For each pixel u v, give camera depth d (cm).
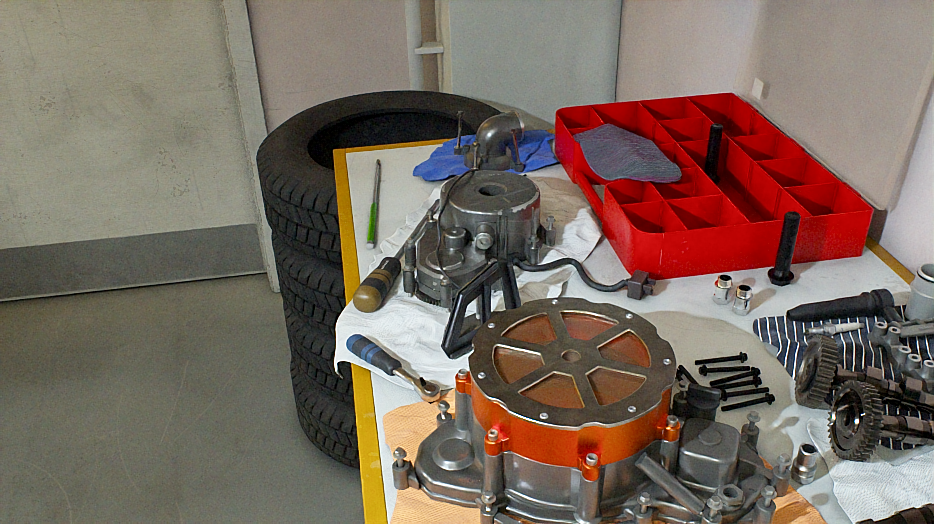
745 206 132.2
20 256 268.7
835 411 88.9
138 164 259.6
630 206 119.7
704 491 81.0
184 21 240.0
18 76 240.2
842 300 106.0
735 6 158.0
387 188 141.1
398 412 94.6
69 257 271.7
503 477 81.0
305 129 194.5
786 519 80.4
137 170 260.5
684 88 185.3
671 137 138.1
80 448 219.1
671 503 80.0
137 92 248.2
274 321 264.2
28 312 271.8
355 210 134.9
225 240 277.9
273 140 188.5
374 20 238.0
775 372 99.0
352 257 122.9
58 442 221.2
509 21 216.1
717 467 79.6
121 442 220.6
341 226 130.7
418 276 112.5
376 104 207.1
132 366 247.1
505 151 146.9
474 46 218.0
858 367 98.9
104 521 198.5
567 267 119.0
